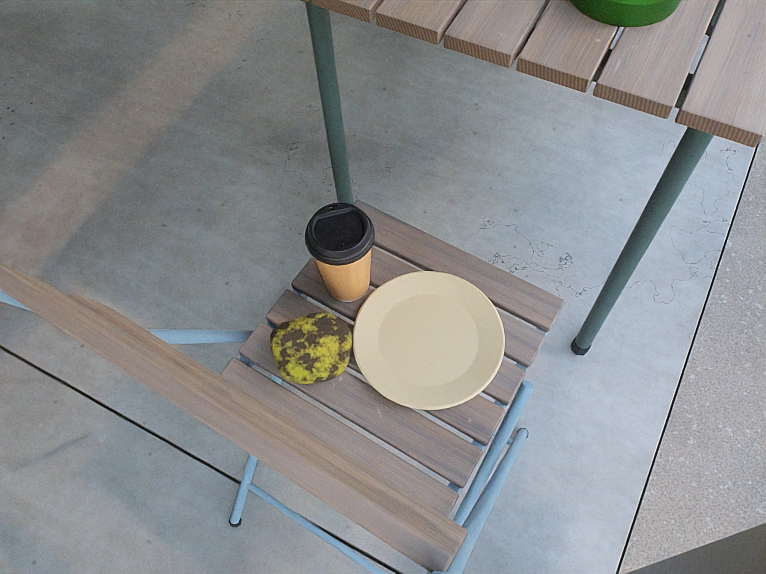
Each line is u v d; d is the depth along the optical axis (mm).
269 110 1708
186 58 1818
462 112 1678
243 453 1264
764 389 1287
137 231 1534
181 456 1266
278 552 1173
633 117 1647
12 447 1288
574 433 1258
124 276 1474
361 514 395
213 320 1409
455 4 786
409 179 1578
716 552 383
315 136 1658
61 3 1958
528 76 1732
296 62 1793
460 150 1616
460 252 924
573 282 1421
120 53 1839
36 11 1944
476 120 1663
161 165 1630
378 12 785
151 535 1196
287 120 1688
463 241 1484
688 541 1156
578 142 1614
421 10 782
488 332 848
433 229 1503
